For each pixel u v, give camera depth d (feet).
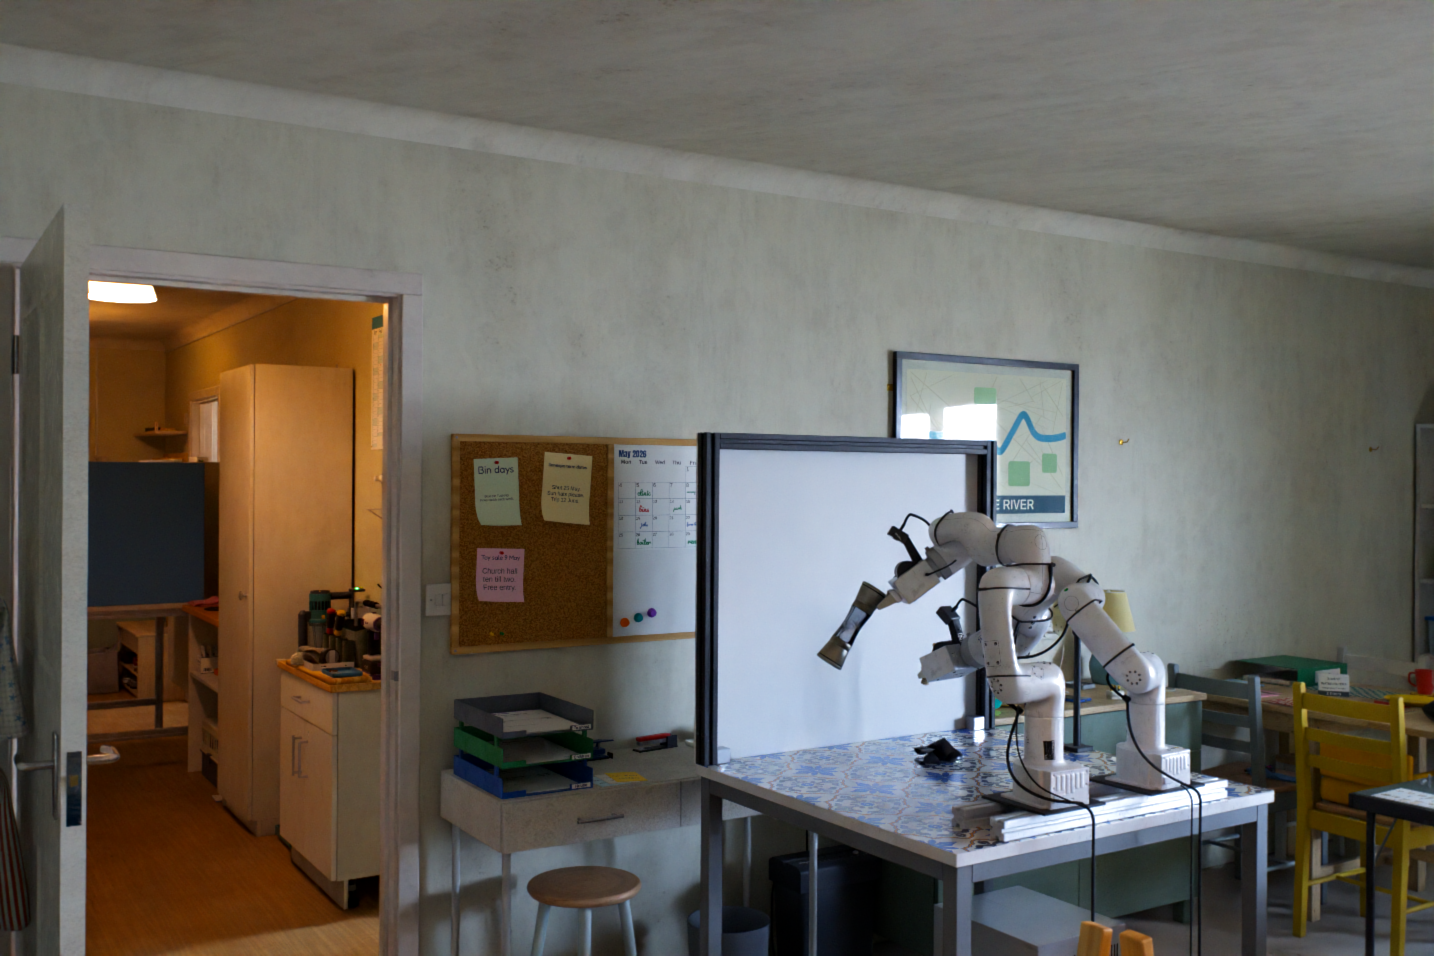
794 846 13.987
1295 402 18.455
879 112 11.562
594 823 11.096
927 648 12.199
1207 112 11.485
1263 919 10.032
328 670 15.920
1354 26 9.286
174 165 10.708
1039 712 8.981
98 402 31.487
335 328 20.173
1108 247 16.456
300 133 11.236
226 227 10.923
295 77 10.667
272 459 18.641
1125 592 15.851
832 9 9.026
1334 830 14.559
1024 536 9.128
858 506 11.748
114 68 10.354
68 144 10.299
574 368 12.602
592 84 10.797
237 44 9.856
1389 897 16.250
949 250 15.079
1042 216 15.746
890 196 14.552
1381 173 13.710
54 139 10.248
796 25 9.351
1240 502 17.836
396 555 11.697
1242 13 9.044
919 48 9.832
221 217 10.902
